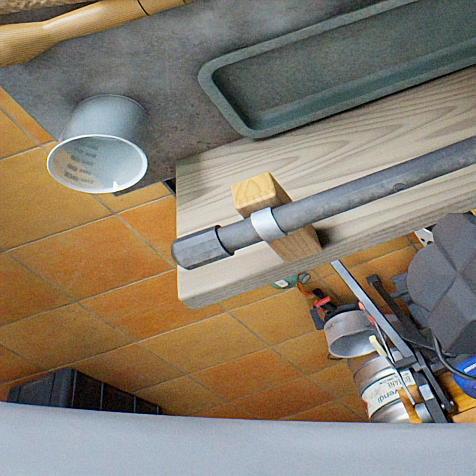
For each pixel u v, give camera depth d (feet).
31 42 1.110
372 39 1.405
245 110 1.403
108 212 4.764
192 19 1.270
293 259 0.981
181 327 5.753
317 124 1.418
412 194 1.071
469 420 4.017
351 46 1.399
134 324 5.547
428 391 4.149
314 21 1.353
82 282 5.085
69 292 5.107
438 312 0.236
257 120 1.417
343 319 5.705
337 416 7.569
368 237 1.016
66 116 1.304
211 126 1.423
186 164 1.411
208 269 1.026
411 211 1.028
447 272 0.248
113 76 1.287
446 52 1.476
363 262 5.952
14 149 4.242
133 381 6.026
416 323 5.557
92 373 5.784
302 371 6.741
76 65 1.250
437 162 0.893
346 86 1.449
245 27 1.314
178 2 1.183
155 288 5.360
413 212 1.024
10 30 1.100
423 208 1.027
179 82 1.339
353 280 4.776
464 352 0.223
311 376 6.843
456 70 1.478
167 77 1.324
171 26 1.265
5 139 4.181
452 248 0.248
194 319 5.732
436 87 1.425
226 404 6.716
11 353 5.327
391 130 1.300
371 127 1.335
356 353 5.795
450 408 3.998
